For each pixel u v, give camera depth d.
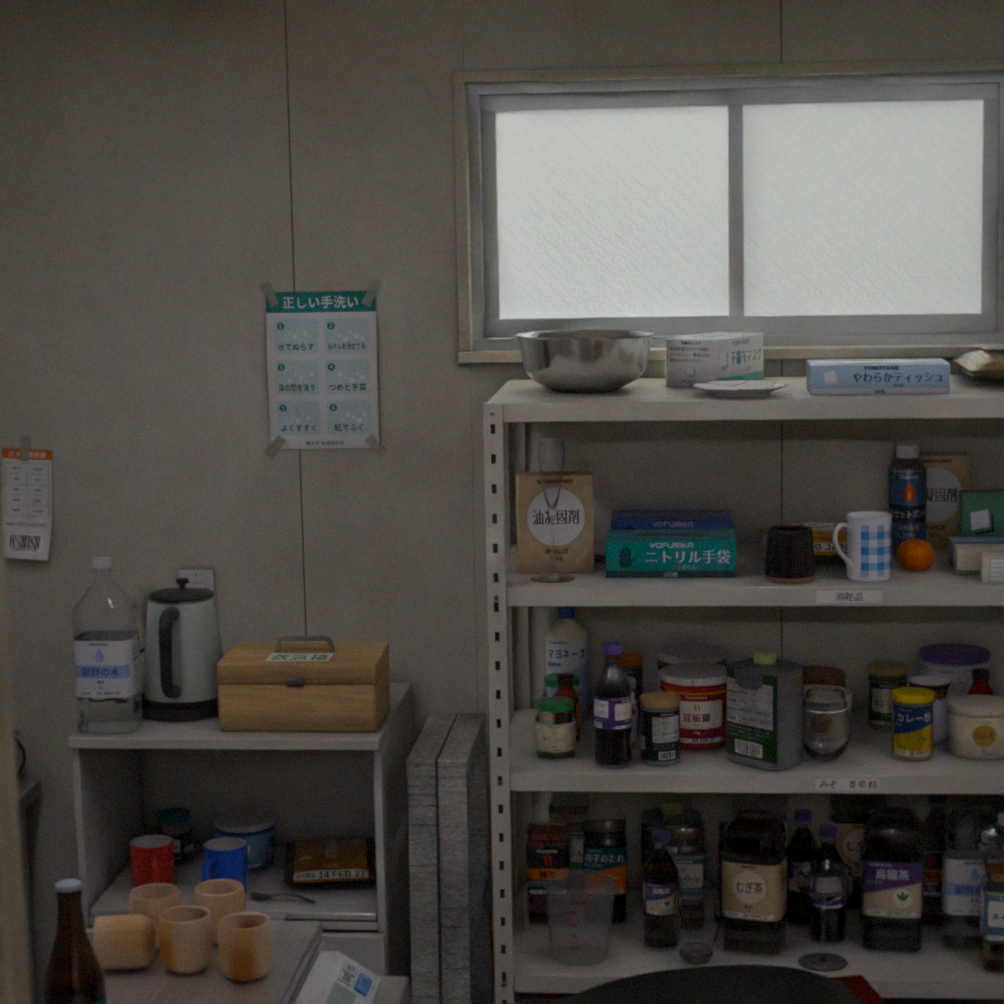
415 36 3.728
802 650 3.829
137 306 3.852
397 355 3.819
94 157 3.817
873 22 3.647
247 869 3.665
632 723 3.565
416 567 3.875
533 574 3.510
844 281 3.776
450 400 3.822
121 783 3.820
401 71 3.740
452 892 3.515
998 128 3.702
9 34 3.798
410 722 3.876
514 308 3.870
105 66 3.790
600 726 3.448
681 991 2.986
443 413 3.827
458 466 3.839
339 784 3.930
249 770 3.943
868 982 3.207
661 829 3.598
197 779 3.956
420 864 3.516
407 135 3.756
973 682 3.656
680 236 3.820
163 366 3.864
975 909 3.539
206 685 3.647
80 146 3.817
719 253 3.818
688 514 3.716
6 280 3.868
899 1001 3.534
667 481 3.805
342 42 3.742
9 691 1.048
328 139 3.771
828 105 3.732
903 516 3.591
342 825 3.942
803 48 3.665
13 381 3.896
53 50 3.795
